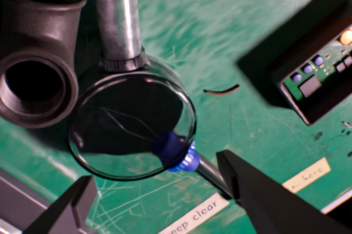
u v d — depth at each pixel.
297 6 0.276
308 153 0.367
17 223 0.313
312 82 0.307
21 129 0.278
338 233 0.066
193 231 0.391
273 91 0.315
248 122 0.327
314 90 0.312
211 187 0.360
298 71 0.299
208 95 0.301
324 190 0.407
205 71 0.289
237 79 0.300
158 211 0.362
